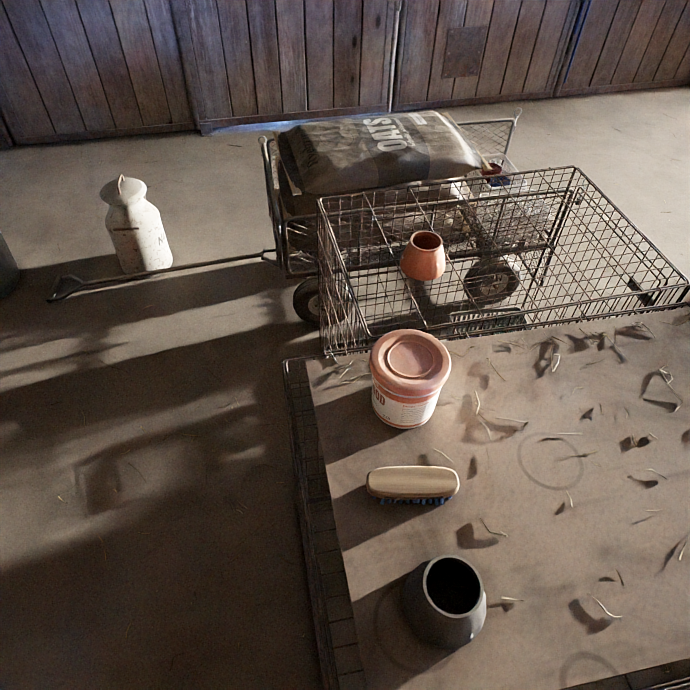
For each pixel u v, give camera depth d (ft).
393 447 3.518
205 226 9.247
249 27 10.051
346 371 3.928
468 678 2.666
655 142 11.411
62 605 5.241
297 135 6.538
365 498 3.281
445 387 3.847
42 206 9.553
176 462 6.278
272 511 5.904
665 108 12.463
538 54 11.886
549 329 4.238
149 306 7.954
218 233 9.125
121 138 11.164
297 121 11.768
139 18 9.726
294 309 7.446
